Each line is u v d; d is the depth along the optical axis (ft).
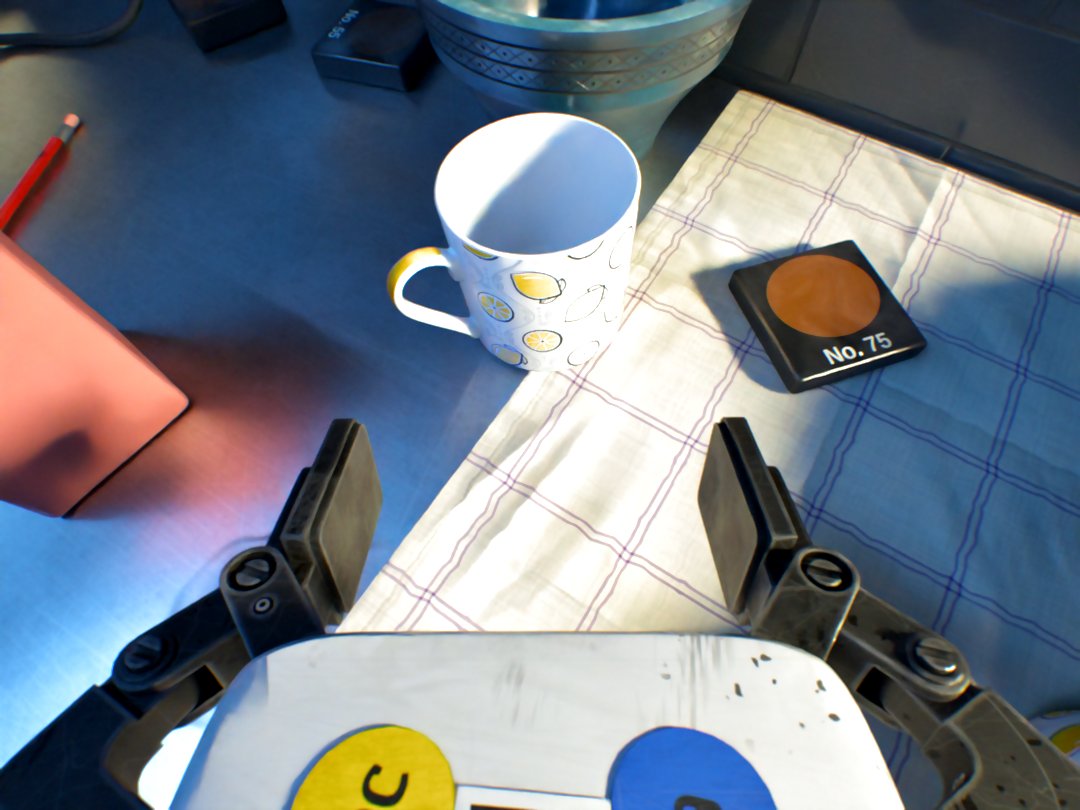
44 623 0.767
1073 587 0.748
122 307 1.008
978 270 0.989
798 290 0.918
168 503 0.841
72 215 1.117
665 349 0.933
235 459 0.870
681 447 0.855
